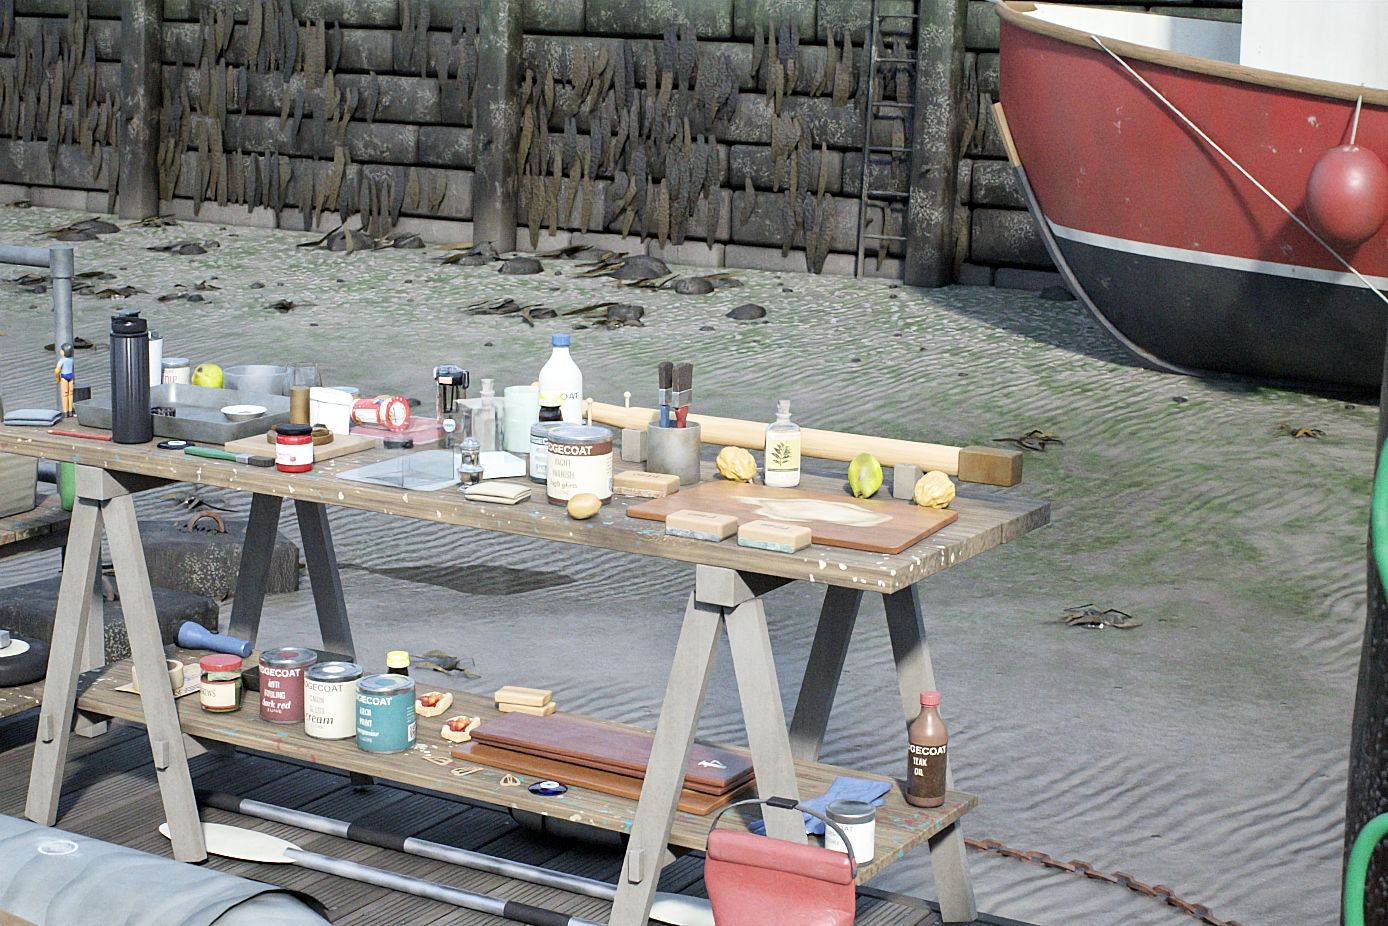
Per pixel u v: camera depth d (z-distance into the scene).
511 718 4.617
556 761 4.464
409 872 4.686
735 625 3.967
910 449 4.299
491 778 4.407
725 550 3.923
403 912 4.488
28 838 3.018
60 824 4.903
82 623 4.736
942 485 4.179
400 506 4.245
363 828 4.828
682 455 4.353
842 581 3.823
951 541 3.979
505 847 4.830
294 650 4.753
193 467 4.476
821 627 4.513
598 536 4.044
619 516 4.110
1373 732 2.441
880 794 4.322
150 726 4.674
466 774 4.426
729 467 4.364
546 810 4.282
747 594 3.969
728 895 3.802
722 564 3.930
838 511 4.111
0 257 5.498
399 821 4.963
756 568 3.899
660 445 4.353
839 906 3.728
